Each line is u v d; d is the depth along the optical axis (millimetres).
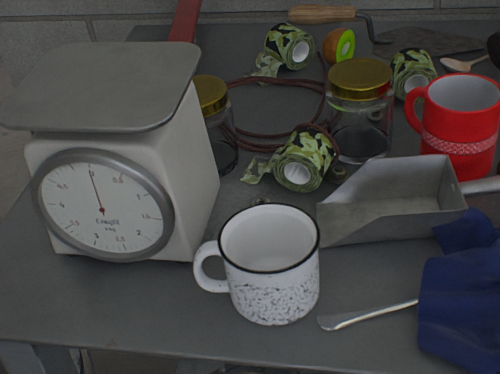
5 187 2159
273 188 760
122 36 1194
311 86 912
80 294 664
